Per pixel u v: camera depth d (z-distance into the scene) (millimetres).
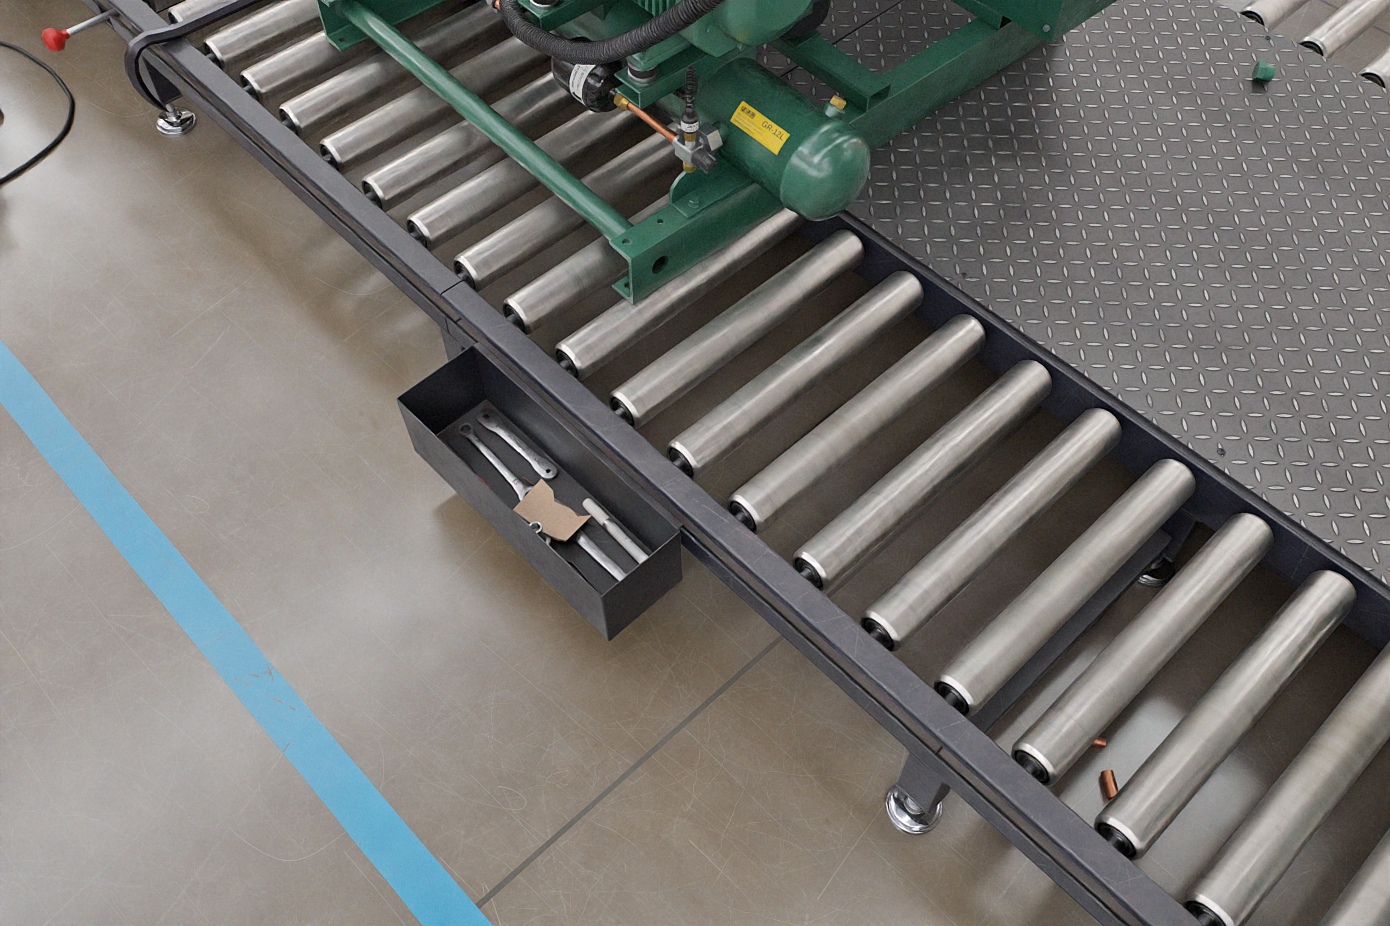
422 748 1633
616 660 1708
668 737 1645
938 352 1677
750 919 1513
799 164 1587
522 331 1756
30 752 1624
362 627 1733
